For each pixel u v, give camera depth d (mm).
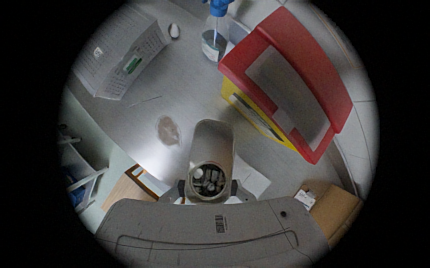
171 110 374
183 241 65
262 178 444
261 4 178
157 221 77
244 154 424
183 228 75
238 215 89
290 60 147
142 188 548
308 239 59
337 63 170
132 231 64
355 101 194
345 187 536
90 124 1126
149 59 324
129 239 59
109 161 1231
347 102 168
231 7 230
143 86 349
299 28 137
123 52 217
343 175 466
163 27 321
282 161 449
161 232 69
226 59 147
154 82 352
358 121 220
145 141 378
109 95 280
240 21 261
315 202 529
